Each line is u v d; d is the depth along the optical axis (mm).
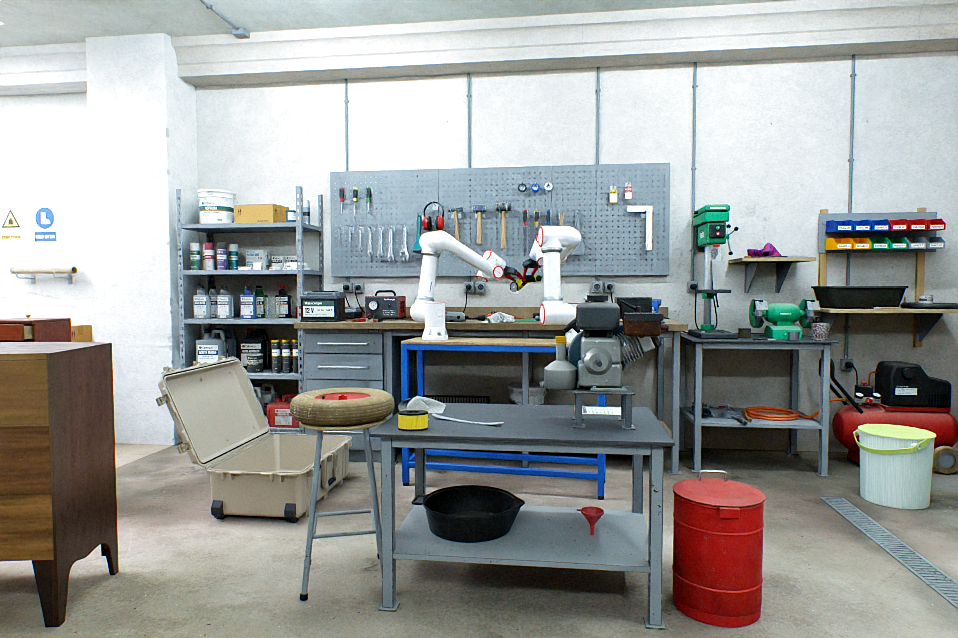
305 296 3988
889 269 4173
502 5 3955
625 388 2210
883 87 4126
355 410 2228
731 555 2048
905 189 4138
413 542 2263
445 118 4511
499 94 4453
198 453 3117
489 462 4032
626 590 2319
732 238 4293
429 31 4214
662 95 4309
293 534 2855
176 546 2724
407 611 2171
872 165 4157
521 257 4440
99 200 4490
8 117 4960
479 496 2566
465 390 4584
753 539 2064
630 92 4336
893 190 4147
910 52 4088
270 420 4425
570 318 3393
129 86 4419
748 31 4001
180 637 2012
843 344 4232
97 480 2326
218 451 3276
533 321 3949
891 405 3837
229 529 2916
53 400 2052
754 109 4236
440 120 4516
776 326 3909
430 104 4520
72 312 4967
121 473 3807
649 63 4277
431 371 4611
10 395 2029
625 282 4400
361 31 4262
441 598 2262
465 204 4474
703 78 4269
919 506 3159
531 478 3690
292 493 2973
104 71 4439
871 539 2784
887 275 4176
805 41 3965
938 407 3813
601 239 4362
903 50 4053
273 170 4696
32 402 2036
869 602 2226
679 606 2168
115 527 2459
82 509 2222
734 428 4350
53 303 4985
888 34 3907
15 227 4994
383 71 4424
